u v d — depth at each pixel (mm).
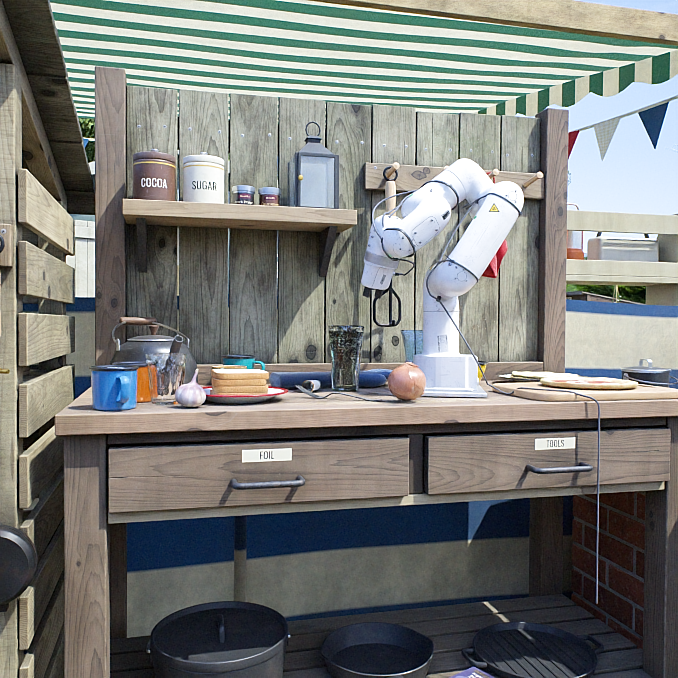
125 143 1643
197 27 2513
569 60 2851
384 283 1501
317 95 3364
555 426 1376
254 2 2310
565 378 1597
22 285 1122
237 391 1293
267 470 1218
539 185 1907
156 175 1555
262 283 1747
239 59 2833
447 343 1476
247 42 2646
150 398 1310
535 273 1934
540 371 1910
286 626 1420
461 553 2097
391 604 2049
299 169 1624
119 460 1156
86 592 1160
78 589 1157
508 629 1696
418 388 1299
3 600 1079
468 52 2756
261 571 1932
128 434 1176
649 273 2258
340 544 2008
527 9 2222
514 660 1540
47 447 1306
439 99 3460
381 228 1446
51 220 1348
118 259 1631
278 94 3345
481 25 2484
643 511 1719
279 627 1445
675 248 2306
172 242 1690
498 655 1562
